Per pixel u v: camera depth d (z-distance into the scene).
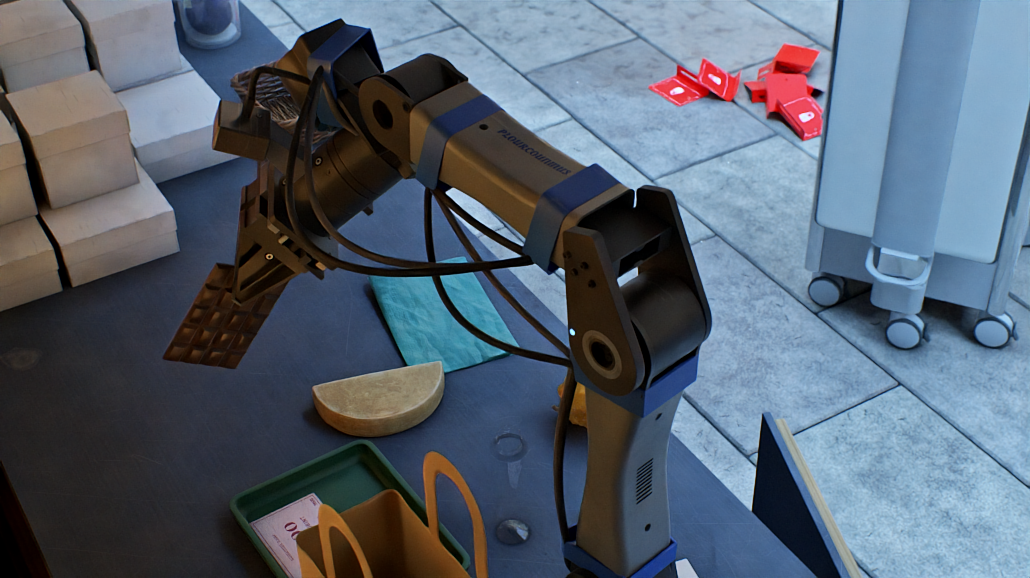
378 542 1.143
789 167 3.490
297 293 1.675
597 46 3.989
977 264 2.845
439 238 1.754
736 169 3.489
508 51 3.979
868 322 3.019
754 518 1.381
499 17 4.140
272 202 1.146
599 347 0.993
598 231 0.971
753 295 3.101
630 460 1.053
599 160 3.534
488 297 1.661
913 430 2.761
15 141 1.641
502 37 4.044
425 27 4.102
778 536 1.624
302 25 4.129
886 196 2.710
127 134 1.711
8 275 1.640
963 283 2.884
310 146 1.081
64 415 1.520
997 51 2.469
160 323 1.638
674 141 3.594
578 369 1.023
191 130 1.848
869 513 2.595
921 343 2.962
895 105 2.600
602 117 3.692
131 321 1.642
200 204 1.825
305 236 1.035
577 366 1.022
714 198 3.394
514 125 1.040
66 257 1.666
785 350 2.955
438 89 1.072
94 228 1.681
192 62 2.117
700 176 3.468
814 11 4.121
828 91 2.761
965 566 2.493
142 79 1.953
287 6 4.225
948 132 2.582
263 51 2.138
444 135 1.027
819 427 2.774
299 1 4.248
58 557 1.363
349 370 1.566
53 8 1.900
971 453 2.709
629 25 4.082
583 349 0.995
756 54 3.932
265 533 1.374
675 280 0.992
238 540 1.375
